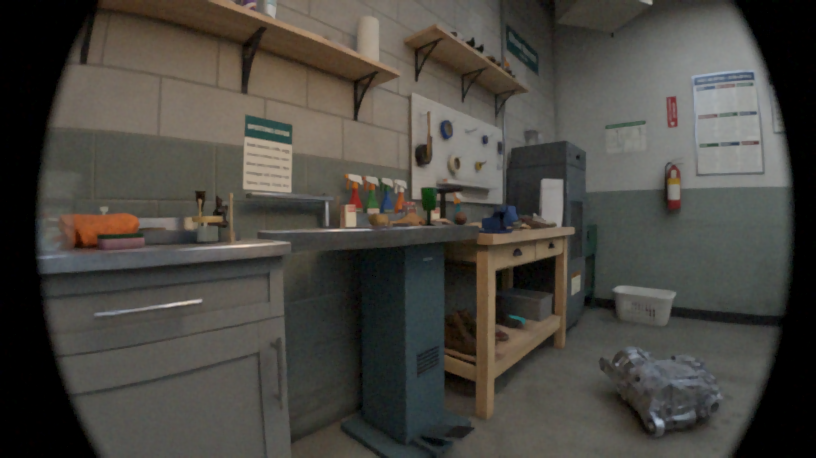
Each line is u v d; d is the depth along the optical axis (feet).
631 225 11.460
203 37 3.850
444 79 7.593
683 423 4.657
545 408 5.752
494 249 5.561
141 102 3.384
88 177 3.015
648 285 11.093
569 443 4.742
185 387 2.216
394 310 4.798
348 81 5.572
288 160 4.788
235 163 4.228
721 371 6.362
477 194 8.571
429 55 7.086
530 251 6.784
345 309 5.588
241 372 2.532
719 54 9.265
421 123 6.876
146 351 2.015
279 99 4.665
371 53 5.235
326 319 5.310
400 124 6.528
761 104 8.472
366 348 5.251
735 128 9.123
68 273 1.675
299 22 4.851
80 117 2.913
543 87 12.243
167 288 2.146
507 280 9.430
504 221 5.412
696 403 4.645
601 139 12.081
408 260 4.666
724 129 9.357
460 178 7.978
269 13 4.069
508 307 8.546
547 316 8.335
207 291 2.350
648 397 4.737
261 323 2.637
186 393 2.219
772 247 8.446
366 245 3.651
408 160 6.714
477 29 8.681
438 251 5.183
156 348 2.063
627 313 10.368
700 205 9.961
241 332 2.515
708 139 9.708
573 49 12.622
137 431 1.952
